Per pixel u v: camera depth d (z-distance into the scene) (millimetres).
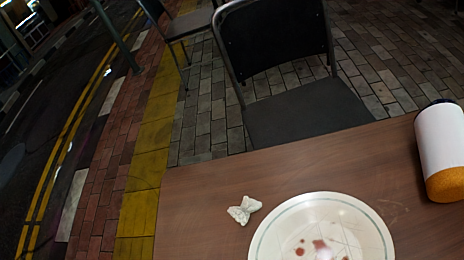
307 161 374
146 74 2360
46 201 1596
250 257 285
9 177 2022
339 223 292
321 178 348
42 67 4557
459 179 208
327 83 868
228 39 748
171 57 2439
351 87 1458
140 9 4460
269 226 307
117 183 1502
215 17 692
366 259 249
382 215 282
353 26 1905
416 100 1233
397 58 1502
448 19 1642
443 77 1268
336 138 384
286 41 797
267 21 748
